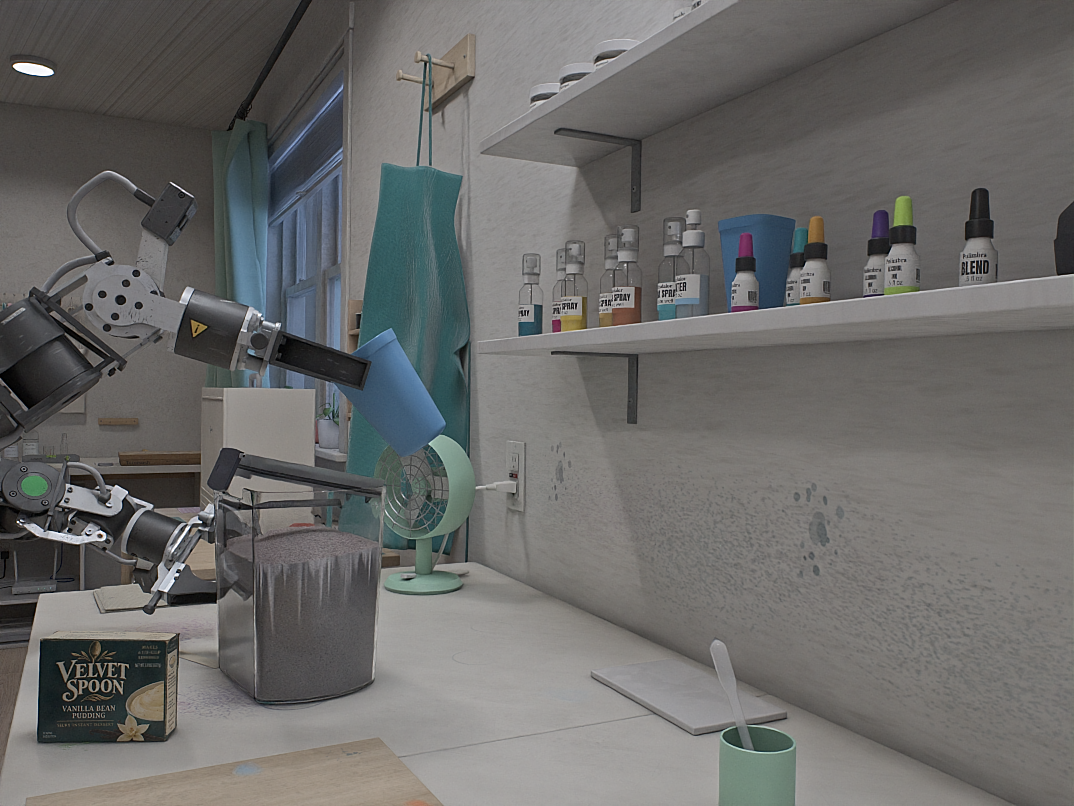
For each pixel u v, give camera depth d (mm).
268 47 3564
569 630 1192
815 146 913
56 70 3798
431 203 1743
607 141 1191
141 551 1061
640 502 1194
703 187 1078
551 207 1429
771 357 969
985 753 736
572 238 1367
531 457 1485
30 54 3678
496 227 1620
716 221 1055
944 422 773
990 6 737
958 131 763
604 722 863
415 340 1694
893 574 821
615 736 825
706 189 1073
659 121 1114
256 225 3593
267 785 699
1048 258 691
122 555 2675
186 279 4668
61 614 1235
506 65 1587
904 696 809
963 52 760
